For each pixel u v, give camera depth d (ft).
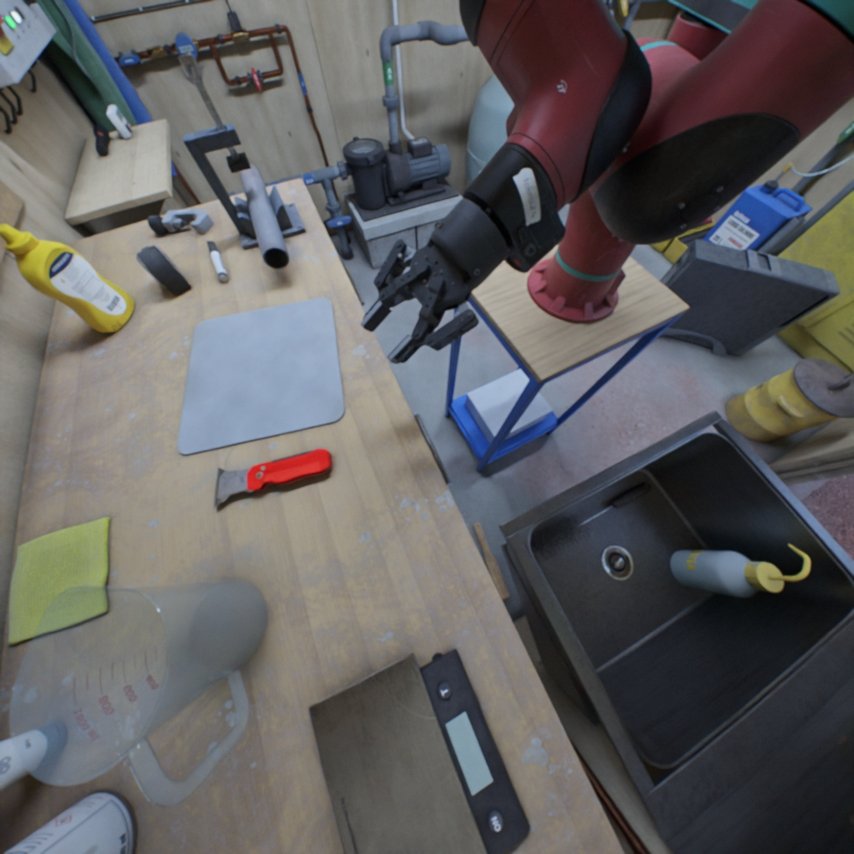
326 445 1.427
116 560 1.204
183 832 0.847
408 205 5.627
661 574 1.824
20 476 1.363
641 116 0.774
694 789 0.956
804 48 0.567
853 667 1.089
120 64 3.576
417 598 1.142
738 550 1.692
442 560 1.201
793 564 1.442
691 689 1.244
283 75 4.325
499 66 0.773
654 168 0.836
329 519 1.276
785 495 1.401
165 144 2.749
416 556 1.209
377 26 4.290
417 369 5.117
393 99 4.388
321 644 1.077
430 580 1.169
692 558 1.697
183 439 1.436
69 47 2.566
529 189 0.804
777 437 4.238
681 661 1.413
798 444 4.386
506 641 1.076
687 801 0.943
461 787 0.853
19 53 1.798
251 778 0.909
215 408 1.511
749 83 0.642
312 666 1.047
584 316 1.967
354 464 1.384
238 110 4.437
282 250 1.751
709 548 1.867
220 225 2.231
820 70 0.575
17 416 1.449
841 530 3.857
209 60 3.889
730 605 1.603
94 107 2.978
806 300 3.945
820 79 0.585
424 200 5.696
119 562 1.201
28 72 2.235
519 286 2.153
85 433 1.467
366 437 1.444
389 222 5.480
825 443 3.803
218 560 1.206
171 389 1.578
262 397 1.537
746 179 0.777
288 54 4.163
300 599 1.143
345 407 1.518
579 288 1.868
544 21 0.658
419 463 1.383
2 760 0.780
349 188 6.092
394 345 5.353
